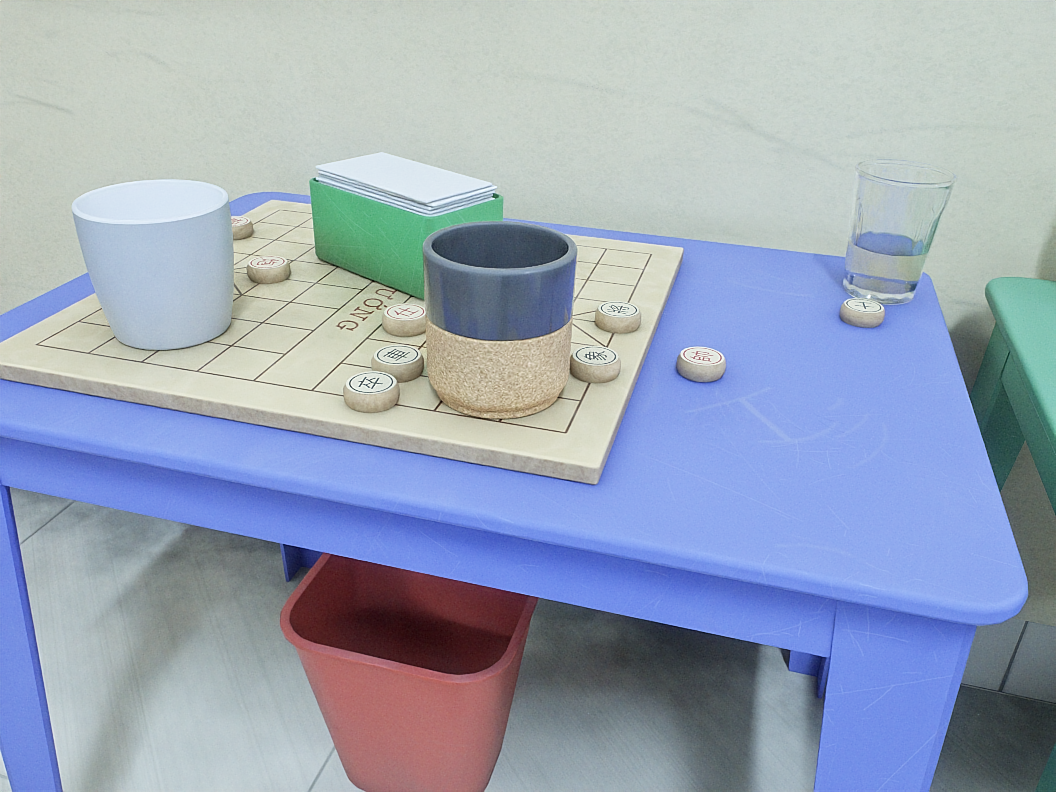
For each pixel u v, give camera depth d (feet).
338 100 2.762
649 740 2.886
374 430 1.528
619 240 2.420
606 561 1.440
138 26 2.827
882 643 1.367
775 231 2.590
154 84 2.905
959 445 1.610
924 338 2.014
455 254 1.618
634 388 1.763
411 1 2.568
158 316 1.703
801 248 2.593
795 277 2.326
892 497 1.460
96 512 3.849
